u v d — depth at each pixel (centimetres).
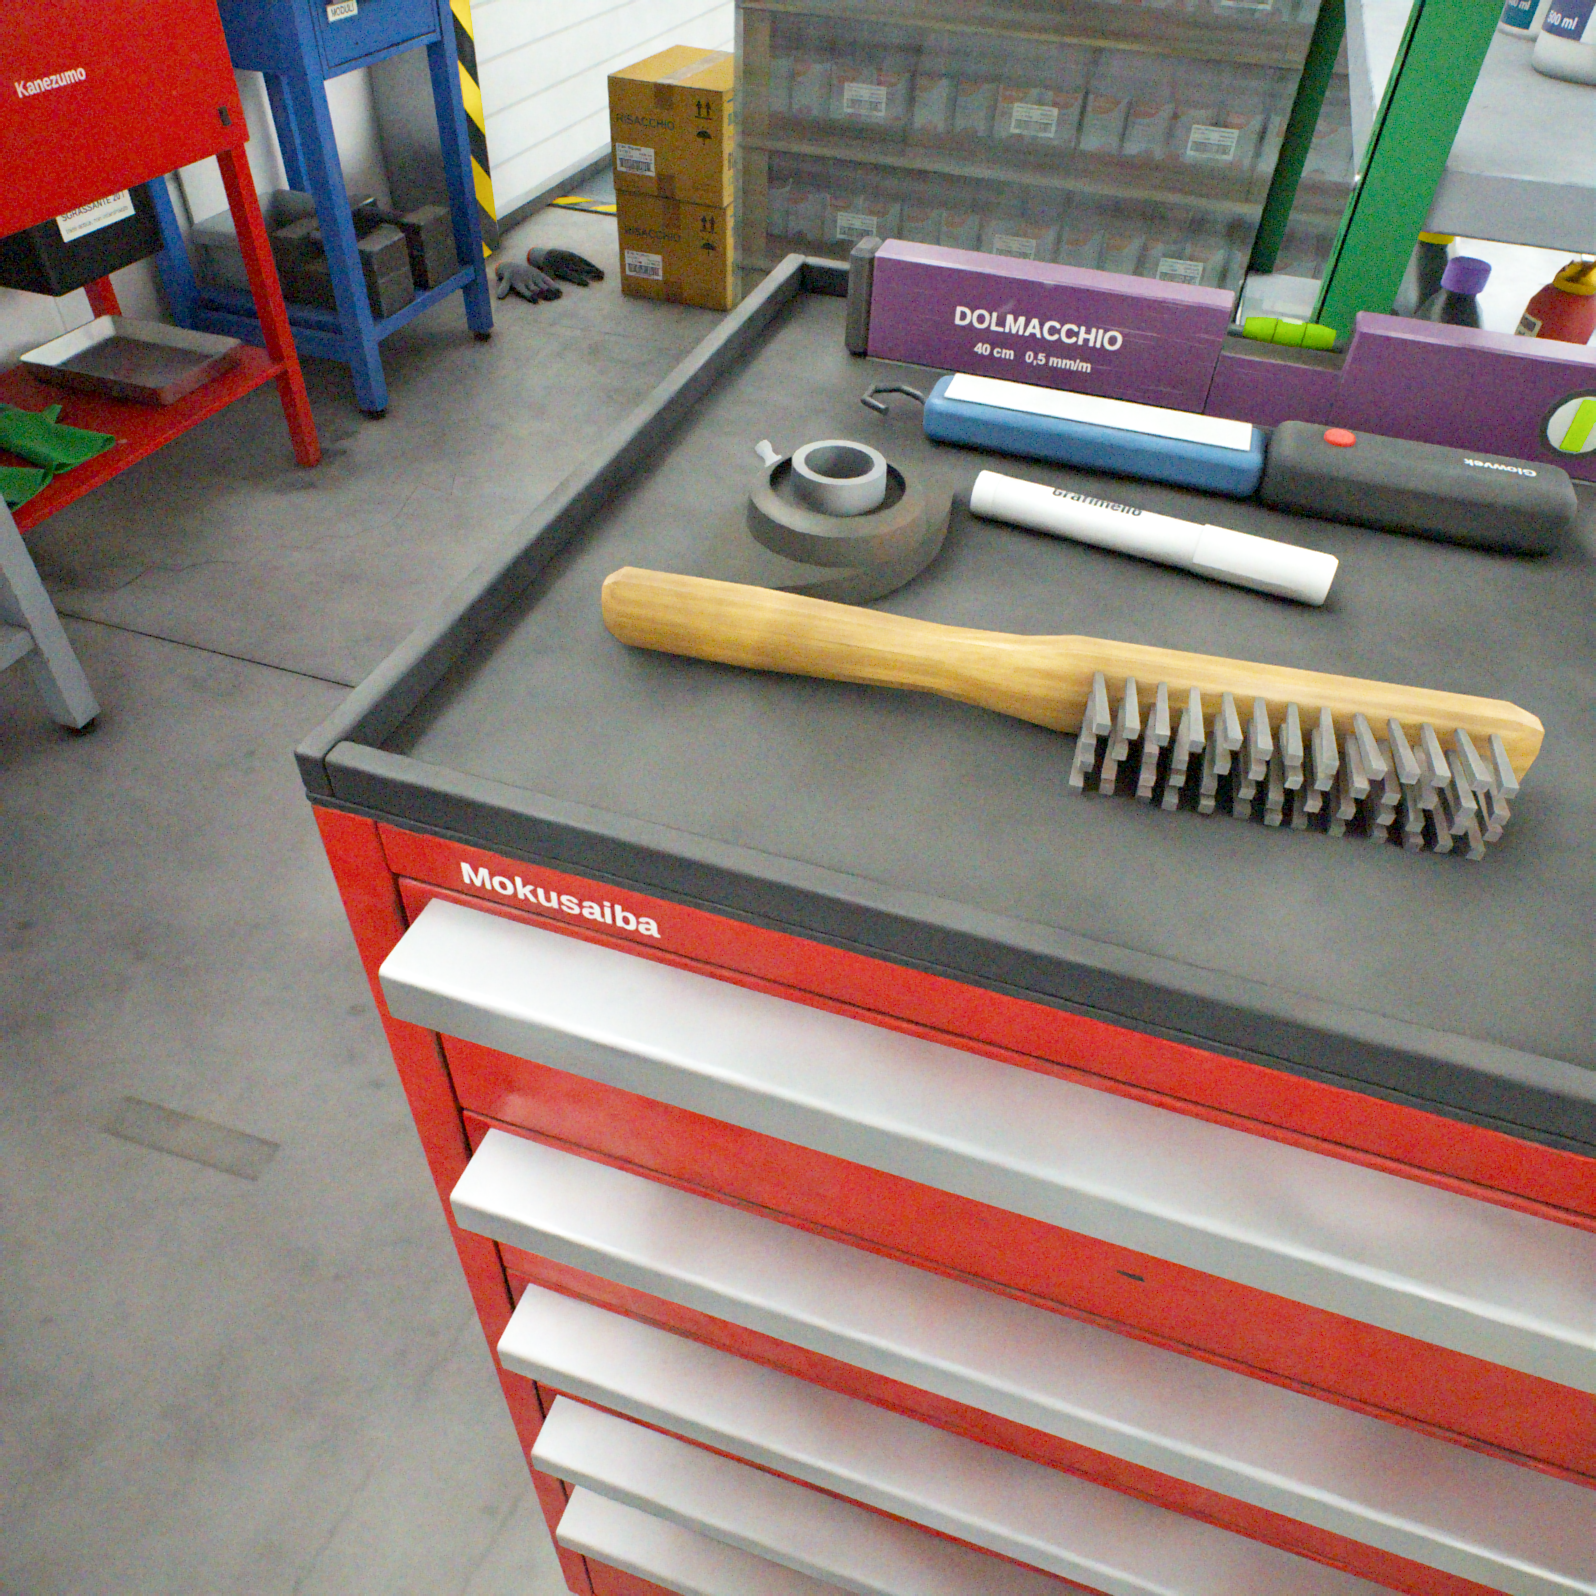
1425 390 51.6
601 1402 51.4
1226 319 52.2
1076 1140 30.8
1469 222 61.6
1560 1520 36.4
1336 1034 27.9
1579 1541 36.0
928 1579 56.5
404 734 36.5
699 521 46.5
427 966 34.0
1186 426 49.2
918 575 44.3
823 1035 32.9
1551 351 49.8
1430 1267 28.7
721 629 37.9
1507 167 60.6
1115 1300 38.6
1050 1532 46.9
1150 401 55.5
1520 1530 36.1
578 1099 41.1
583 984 33.8
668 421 51.3
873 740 37.3
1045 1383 38.7
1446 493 46.2
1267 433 54.3
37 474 186.0
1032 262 55.0
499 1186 42.9
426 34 239.3
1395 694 34.8
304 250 247.1
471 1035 34.5
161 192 237.6
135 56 176.7
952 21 199.1
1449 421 52.1
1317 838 34.9
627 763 36.0
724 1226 42.1
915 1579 56.5
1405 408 52.3
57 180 169.5
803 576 41.5
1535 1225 29.6
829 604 37.5
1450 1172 29.7
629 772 35.7
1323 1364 37.2
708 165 284.1
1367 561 46.5
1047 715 37.2
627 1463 59.6
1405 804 34.6
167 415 206.4
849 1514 58.4
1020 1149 30.5
